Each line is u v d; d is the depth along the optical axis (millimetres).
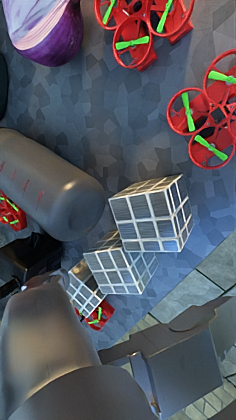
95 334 407
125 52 194
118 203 191
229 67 160
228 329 114
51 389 55
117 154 238
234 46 155
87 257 241
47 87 252
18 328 85
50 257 320
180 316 113
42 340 80
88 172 268
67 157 277
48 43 172
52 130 273
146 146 217
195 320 105
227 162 185
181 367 89
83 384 55
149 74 190
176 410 86
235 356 1341
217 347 105
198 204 212
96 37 202
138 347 94
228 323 115
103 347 410
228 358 1375
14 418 52
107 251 220
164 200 167
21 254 304
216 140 173
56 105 255
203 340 95
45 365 71
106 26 194
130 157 231
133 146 224
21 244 321
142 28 173
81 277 271
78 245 332
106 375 59
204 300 1302
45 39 169
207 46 162
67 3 163
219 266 1170
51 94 253
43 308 96
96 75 216
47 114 267
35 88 262
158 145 210
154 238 185
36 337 81
